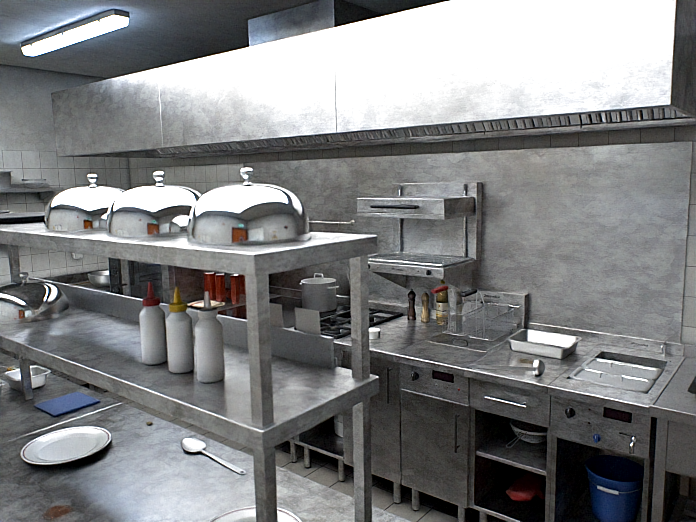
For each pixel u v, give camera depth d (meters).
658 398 2.340
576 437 2.505
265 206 1.128
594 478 2.723
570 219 3.141
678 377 2.576
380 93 2.560
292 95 2.884
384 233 3.917
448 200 3.141
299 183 4.346
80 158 5.366
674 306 2.878
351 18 3.316
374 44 2.548
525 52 2.143
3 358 3.057
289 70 2.876
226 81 3.172
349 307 4.093
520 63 2.159
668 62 1.863
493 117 2.250
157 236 1.312
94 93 4.023
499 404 2.719
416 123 2.465
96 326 1.817
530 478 3.114
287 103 2.912
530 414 2.629
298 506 1.616
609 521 2.713
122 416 2.265
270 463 1.074
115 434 2.103
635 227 2.944
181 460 1.897
